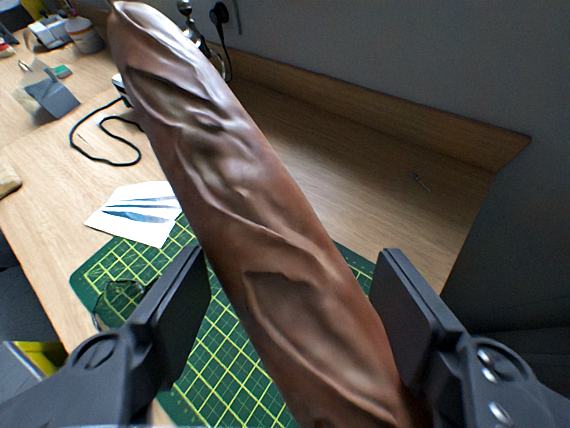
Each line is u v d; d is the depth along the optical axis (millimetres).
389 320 82
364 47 391
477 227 501
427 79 365
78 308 335
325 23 403
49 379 53
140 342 61
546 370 554
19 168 522
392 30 349
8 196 476
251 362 275
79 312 331
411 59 360
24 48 934
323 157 445
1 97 721
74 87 707
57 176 494
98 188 462
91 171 492
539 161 347
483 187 374
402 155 428
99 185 466
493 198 433
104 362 51
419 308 64
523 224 431
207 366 277
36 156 539
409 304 69
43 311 1161
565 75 273
